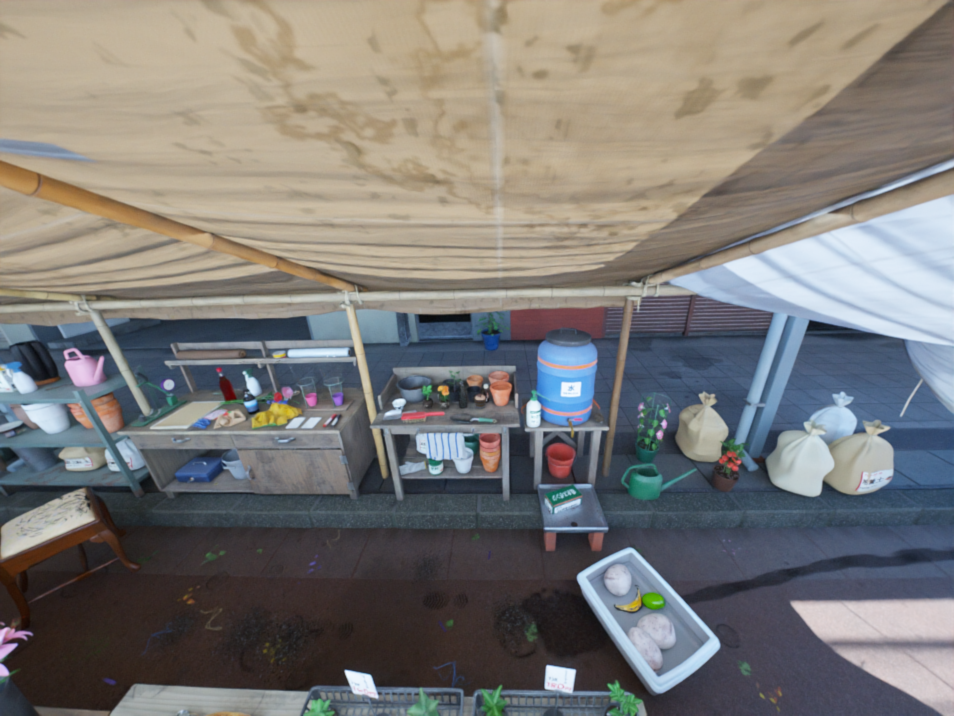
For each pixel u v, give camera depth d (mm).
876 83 323
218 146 430
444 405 2161
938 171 632
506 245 887
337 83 310
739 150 439
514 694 1013
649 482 2194
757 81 318
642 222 711
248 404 2213
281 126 383
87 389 2214
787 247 1056
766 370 2299
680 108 355
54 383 2328
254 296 1907
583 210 636
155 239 923
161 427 2119
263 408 2331
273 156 459
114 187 608
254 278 1497
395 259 1088
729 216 736
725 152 442
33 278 1099
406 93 328
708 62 294
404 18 239
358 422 2369
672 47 278
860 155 496
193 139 410
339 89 320
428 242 881
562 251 954
